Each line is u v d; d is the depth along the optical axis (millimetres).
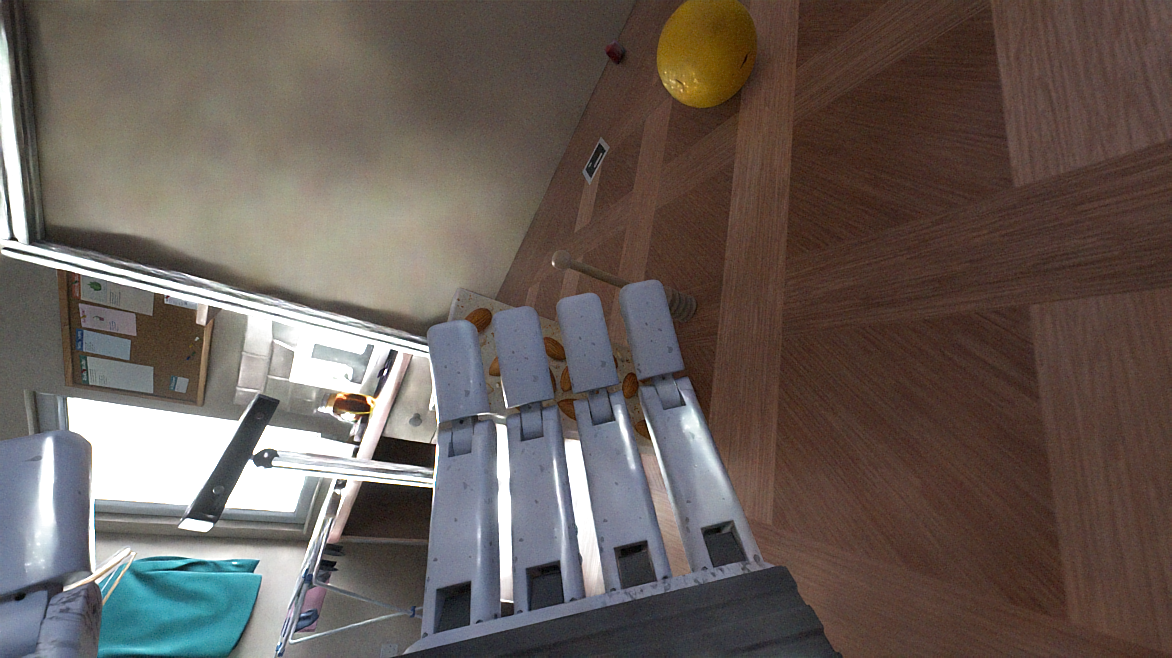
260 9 537
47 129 556
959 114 176
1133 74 133
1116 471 113
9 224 584
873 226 194
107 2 504
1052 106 149
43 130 556
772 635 62
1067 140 143
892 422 163
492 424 120
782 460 199
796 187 242
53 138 563
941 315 159
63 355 1509
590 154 593
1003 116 161
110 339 1519
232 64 561
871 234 193
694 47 277
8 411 1595
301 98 598
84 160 583
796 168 246
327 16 555
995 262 150
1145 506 107
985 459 137
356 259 748
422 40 592
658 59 305
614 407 113
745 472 214
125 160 594
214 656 1832
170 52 541
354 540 2390
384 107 627
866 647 149
